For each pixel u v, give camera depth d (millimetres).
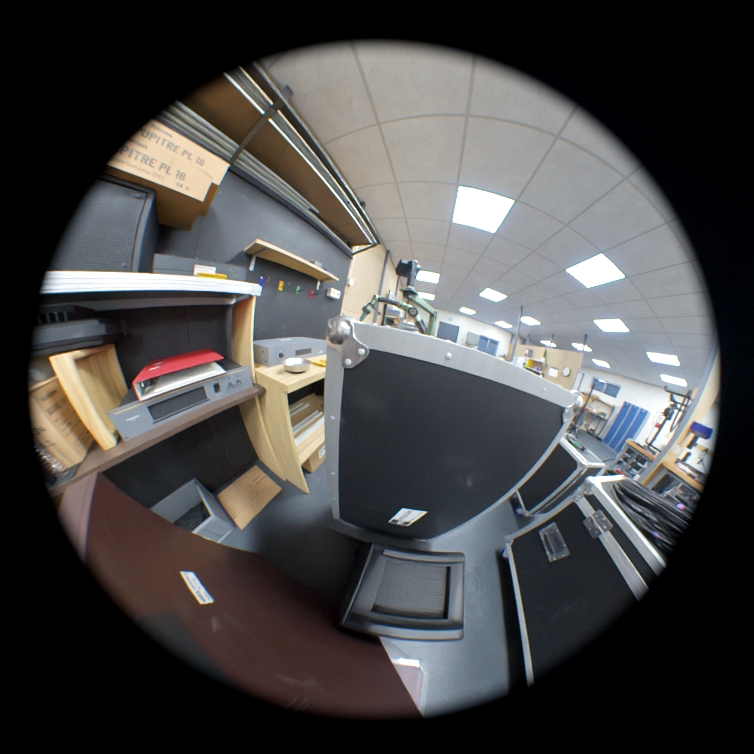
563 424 115
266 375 422
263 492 547
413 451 214
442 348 158
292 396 1070
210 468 371
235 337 435
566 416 109
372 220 1177
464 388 165
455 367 160
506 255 975
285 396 426
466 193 399
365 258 1522
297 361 555
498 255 1073
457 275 2272
